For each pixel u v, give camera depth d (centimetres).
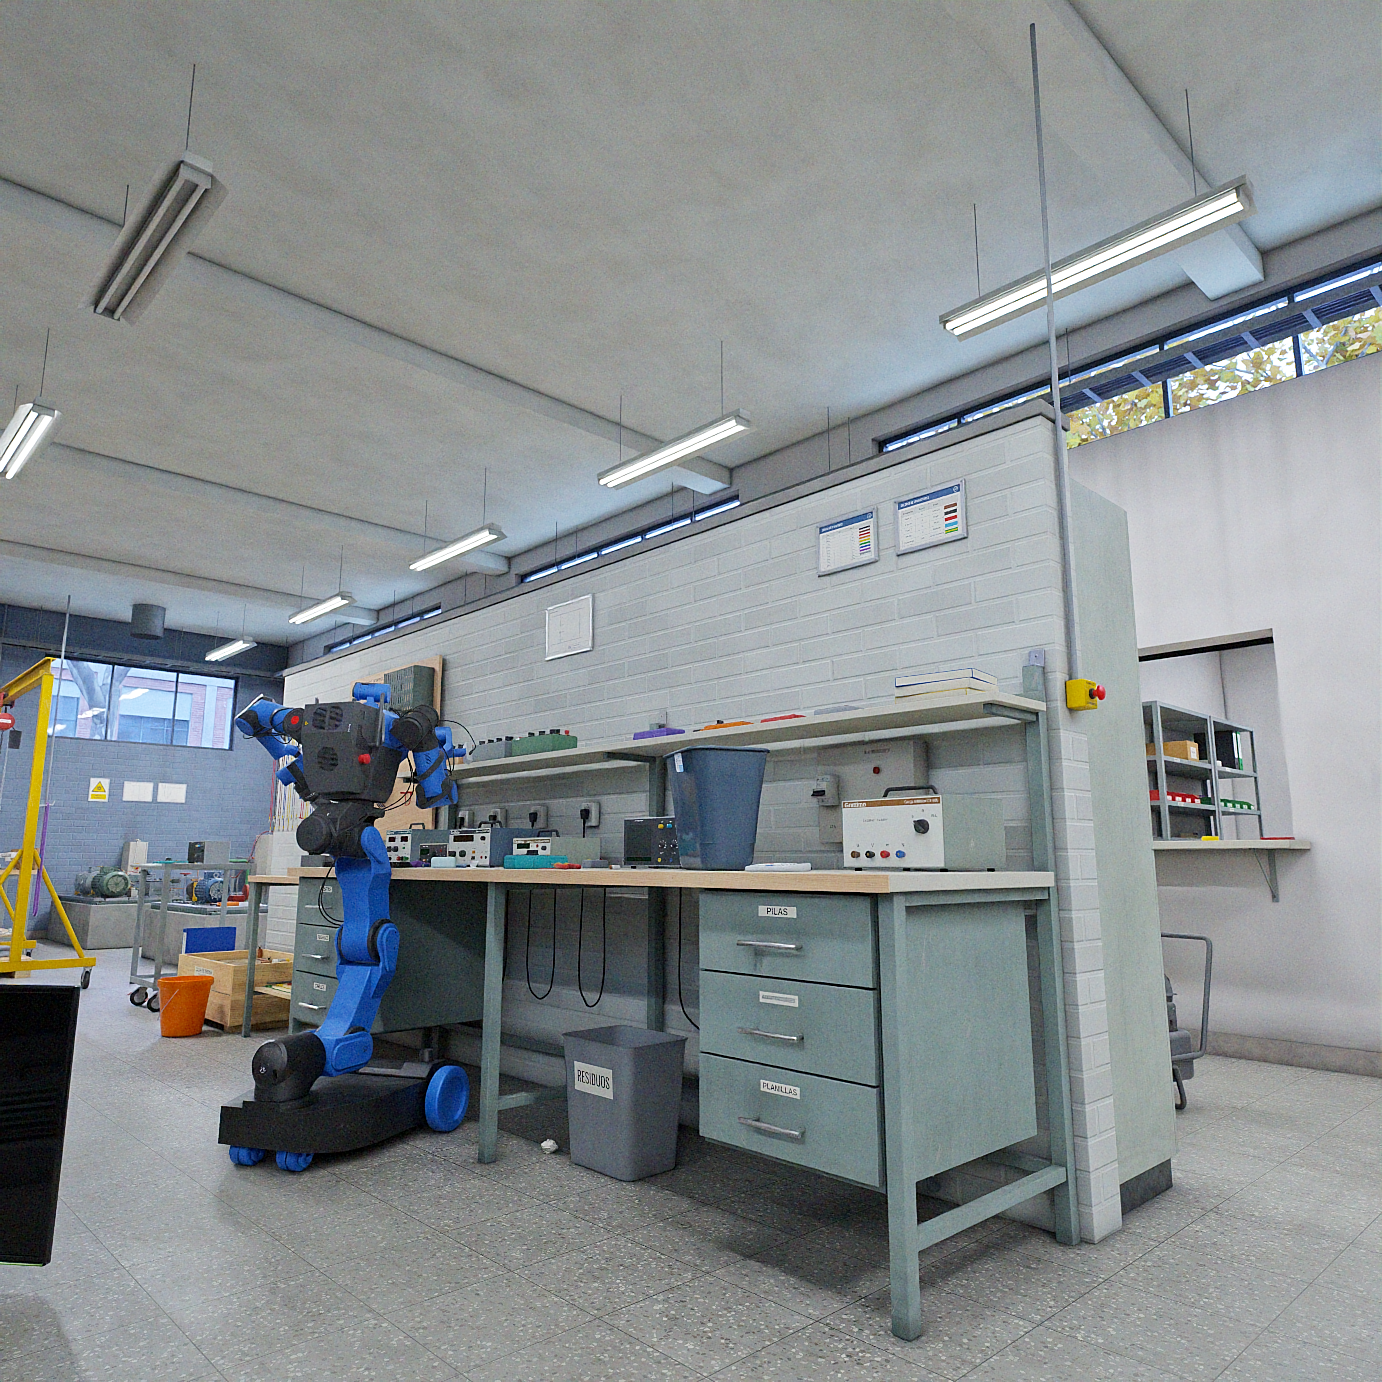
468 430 667.0
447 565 971.1
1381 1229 235.9
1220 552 471.6
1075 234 458.8
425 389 580.2
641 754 343.7
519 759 369.1
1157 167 395.1
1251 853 446.4
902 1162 184.8
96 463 705.6
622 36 349.3
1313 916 426.0
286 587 1050.3
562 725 402.5
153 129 394.4
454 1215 243.0
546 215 445.4
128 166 415.4
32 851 659.7
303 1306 193.7
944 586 275.9
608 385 603.7
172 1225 236.8
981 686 241.7
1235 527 468.0
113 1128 322.7
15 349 563.8
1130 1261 216.0
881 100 378.3
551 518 837.6
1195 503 482.8
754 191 429.3
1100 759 265.6
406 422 655.1
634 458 591.2
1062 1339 180.7
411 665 497.8
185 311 524.0
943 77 367.4
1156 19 342.6
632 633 376.1
